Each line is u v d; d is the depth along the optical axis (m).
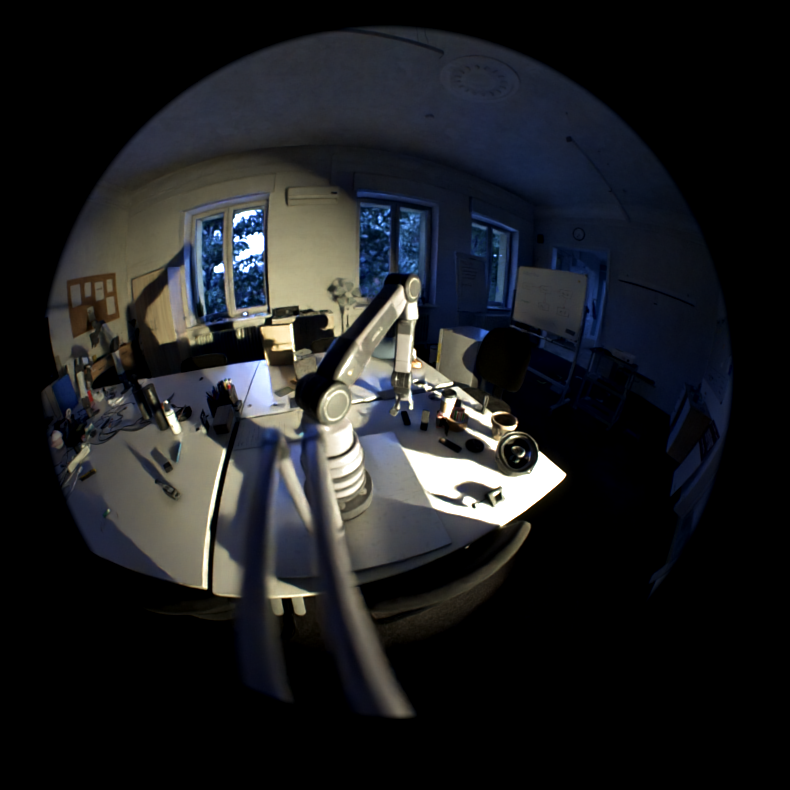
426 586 0.317
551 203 3.094
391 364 1.566
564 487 1.241
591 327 6.849
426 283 4.061
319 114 1.332
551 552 0.801
